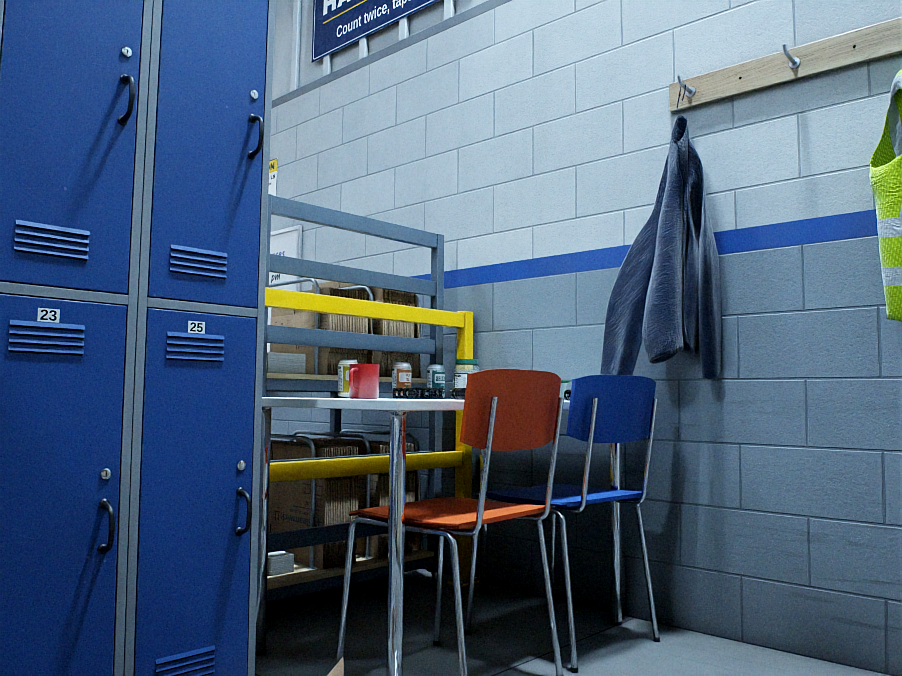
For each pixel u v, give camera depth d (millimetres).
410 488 2973
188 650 1607
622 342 2504
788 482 2231
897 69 2094
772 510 2258
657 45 2629
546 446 2848
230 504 1698
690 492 2441
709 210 2459
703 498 2410
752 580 2284
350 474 2602
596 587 2659
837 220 2182
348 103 3832
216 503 1673
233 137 1745
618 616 2466
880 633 2033
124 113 1558
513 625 2456
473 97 3228
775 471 2259
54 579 1418
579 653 2189
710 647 2246
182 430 1622
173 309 1623
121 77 1553
